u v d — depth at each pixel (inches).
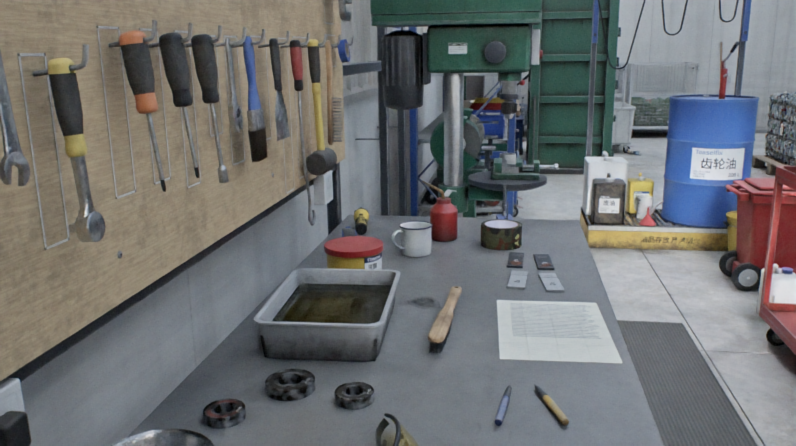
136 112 36.89
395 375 45.74
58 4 30.30
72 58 31.38
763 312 128.59
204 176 45.31
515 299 59.35
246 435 38.77
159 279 42.62
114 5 34.58
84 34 32.21
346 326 46.57
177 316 57.12
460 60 95.26
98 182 33.63
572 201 253.71
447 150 100.27
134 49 33.50
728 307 148.33
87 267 32.90
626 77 437.89
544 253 72.60
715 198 186.94
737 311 146.01
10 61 27.48
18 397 28.34
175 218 41.51
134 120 36.71
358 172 123.83
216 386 44.54
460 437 38.29
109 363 47.44
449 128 99.33
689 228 189.00
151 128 34.85
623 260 182.34
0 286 27.25
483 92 301.46
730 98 193.16
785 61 436.70
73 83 28.65
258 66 54.43
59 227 30.77
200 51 41.08
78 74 31.85
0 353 27.32
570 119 306.86
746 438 97.94
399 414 40.81
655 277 168.46
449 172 100.84
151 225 38.73
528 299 59.31
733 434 99.02
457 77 97.52
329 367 47.03
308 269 58.66
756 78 441.70
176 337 57.03
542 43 301.09
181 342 57.93
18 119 28.02
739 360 123.14
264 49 55.65
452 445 37.52
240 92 50.90
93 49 32.94
